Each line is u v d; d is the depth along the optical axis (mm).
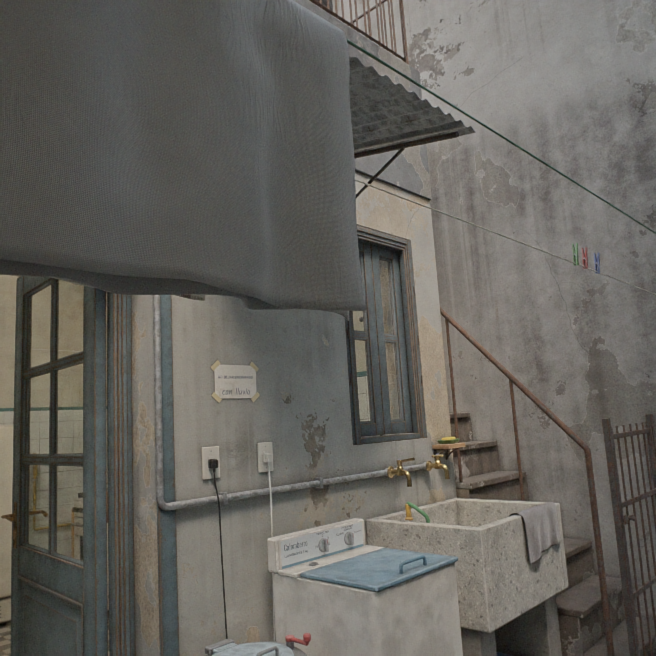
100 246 436
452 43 4380
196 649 2039
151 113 494
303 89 638
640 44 3447
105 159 446
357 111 2293
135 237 462
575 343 3597
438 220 4359
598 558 2766
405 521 2615
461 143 4266
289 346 2568
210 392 2243
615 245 3472
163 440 2055
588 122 3633
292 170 619
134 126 481
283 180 610
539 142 3849
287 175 614
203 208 502
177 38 517
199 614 2068
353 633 1912
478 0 4247
